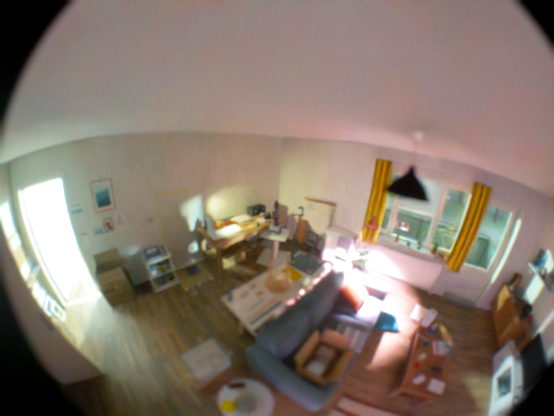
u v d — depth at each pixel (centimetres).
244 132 301.5
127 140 169.9
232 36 22.0
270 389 117.8
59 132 42.8
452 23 8.3
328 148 352.3
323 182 376.0
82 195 128.0
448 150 123.3
